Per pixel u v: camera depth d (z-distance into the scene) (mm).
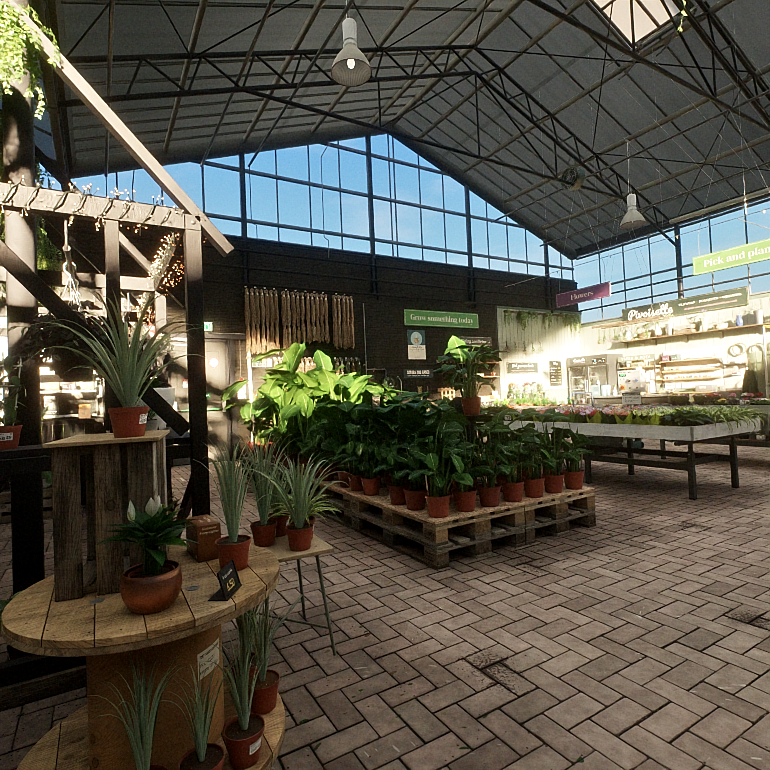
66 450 1443
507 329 12988
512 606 2489
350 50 5485
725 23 7501
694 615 2309
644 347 12808
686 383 11895
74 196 2001
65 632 1226
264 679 1694
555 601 2523
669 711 1641
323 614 2486
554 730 1572
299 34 6776
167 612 1319
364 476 3979
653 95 8986
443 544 3080
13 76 2051
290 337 9662
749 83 8304
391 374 10805
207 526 1738
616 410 5566
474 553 3225
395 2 6925
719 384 11264
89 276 3202
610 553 3222
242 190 9472
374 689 1834
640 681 1813
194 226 2234
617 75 8665
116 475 1482
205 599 1395
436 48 8324
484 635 2204
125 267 8448
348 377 5222
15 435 1999
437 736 1568
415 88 10080
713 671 1856
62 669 1908
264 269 9495
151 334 8107
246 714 1442
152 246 8685
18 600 1446
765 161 9741
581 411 5701
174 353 8721
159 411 2135
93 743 1412
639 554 3170
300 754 1515
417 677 1906
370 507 4207
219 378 9099
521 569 2992
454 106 10349
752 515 3968
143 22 5593
